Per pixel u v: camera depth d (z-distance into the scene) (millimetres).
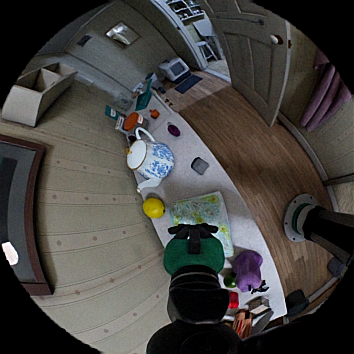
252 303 173
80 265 145
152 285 253
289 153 750
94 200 296
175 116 451
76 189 255
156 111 499
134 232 355
